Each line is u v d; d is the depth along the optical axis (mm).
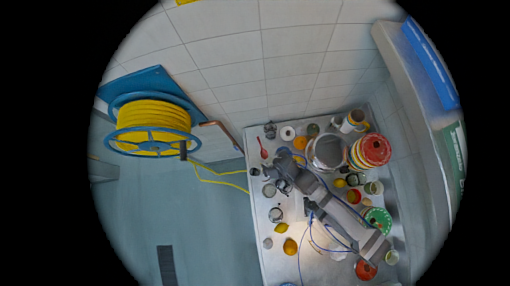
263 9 339
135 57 373
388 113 730
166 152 643
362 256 392
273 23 378
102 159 1720
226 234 1561
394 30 344
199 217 1595
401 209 725
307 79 624
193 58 434
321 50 489
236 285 1448
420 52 315
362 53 521
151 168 1704
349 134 909
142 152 589
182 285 1431
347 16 380
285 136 894
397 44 332
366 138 706
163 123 487
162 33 337
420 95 301
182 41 374
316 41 452
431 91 304
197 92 582
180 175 1691
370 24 407
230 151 1383
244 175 1697
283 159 486
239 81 570
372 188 817
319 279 737
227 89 600
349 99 837
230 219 1595
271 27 389
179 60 428
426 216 575
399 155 702
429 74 311
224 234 1561
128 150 548
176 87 509
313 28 408
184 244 1530
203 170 1706
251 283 1456
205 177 1689
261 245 774
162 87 493
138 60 386
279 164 483
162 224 1570
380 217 737
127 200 1617
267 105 762
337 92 751
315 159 774
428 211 565
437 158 272
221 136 1030
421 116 295
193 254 1509
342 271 745
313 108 872
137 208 1600
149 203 1616
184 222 1580
